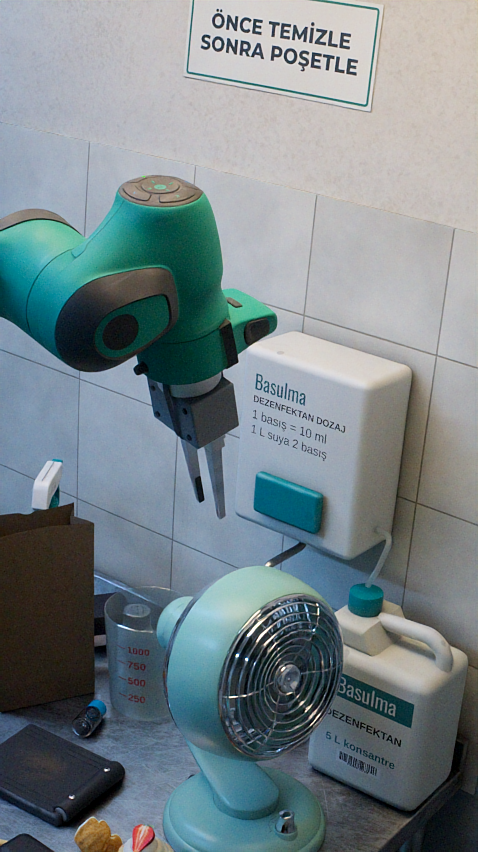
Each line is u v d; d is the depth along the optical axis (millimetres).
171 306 1006
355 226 1529
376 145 1491
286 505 1553
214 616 1341
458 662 1569
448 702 1566
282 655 1383
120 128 1673
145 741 1644
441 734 1580
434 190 1472
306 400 1511
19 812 1468
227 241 1631
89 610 1669
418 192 1483
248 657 1330
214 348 1080
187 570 1846
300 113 1528
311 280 1585
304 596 1398
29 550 1585
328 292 1577
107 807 1507
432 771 1594
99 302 956
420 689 1509
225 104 1578
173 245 994
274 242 1595
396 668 1529
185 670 1333
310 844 1480
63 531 1605
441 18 1400
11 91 1754
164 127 1636
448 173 1456
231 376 1695
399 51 1438
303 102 1521
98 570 1945
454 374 1525
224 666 1320
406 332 1540
